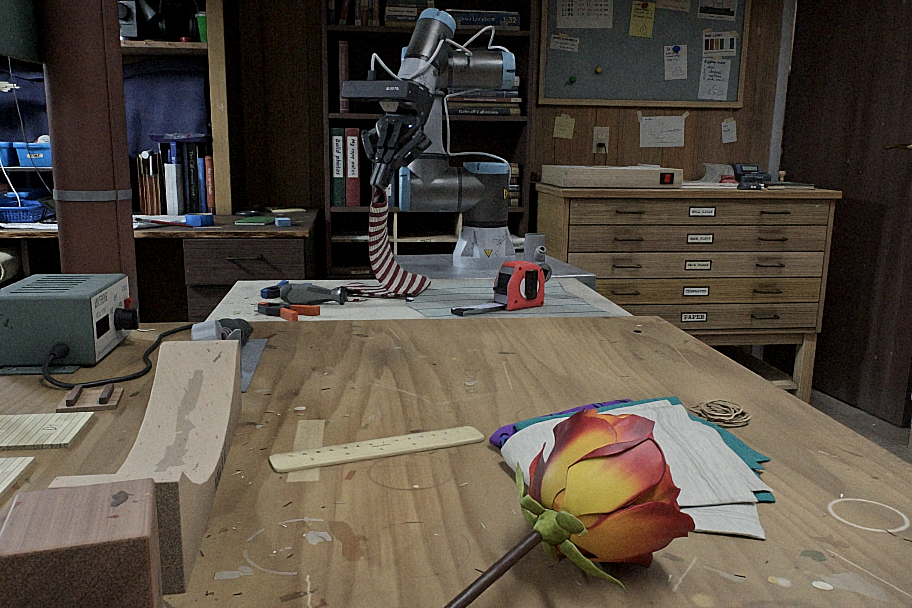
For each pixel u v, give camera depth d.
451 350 0.852
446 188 1.527
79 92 0.942
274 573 0.412
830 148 3.211
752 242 2.850
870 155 3.000
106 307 0.802
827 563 0.429
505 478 0.532
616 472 0.386
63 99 0.943
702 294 2.868
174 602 0.385
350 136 2.983
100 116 0.958
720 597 0.396
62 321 0.755
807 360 2.996
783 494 0.513
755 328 2.935
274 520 0.469
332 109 3.224
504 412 0.660
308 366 0.785
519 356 0.832
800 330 2.952
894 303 2.908
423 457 0.565
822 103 3.249
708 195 2.782
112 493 0.331
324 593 0.395
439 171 1.532
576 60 3.312
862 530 0.466
